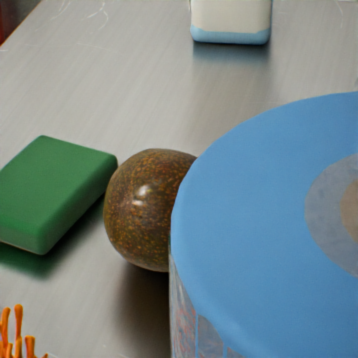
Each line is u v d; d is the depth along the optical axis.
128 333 0.532
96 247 0.596
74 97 0.753
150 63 0.798
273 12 0.882
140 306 0.551
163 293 0.560
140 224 0.525
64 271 0.577
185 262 0.282
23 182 0.618
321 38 0.836
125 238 0.531
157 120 0.722
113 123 0.719
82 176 0.623
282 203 0.304
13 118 0.728
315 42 0.829
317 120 0.346
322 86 0.764
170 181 0.526
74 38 0.840
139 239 0.527
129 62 0.800
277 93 0.754
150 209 0.523
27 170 0.629
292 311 0.262
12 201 0.600
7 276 0.574
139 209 0.525
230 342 0.259
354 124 0.344
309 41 0.831
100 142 0.697
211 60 0.802
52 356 0.517
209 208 0.303
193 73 0.783
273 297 0.267
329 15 0.877
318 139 0.336
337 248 0.285
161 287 0.565
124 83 0.770
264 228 0.294
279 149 0.331
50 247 0.589
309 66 0.792
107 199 0.546
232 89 0.760
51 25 0.864
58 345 0.524
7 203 0.599
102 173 0.631
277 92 0.756
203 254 0.284
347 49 0.818
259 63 0.797
